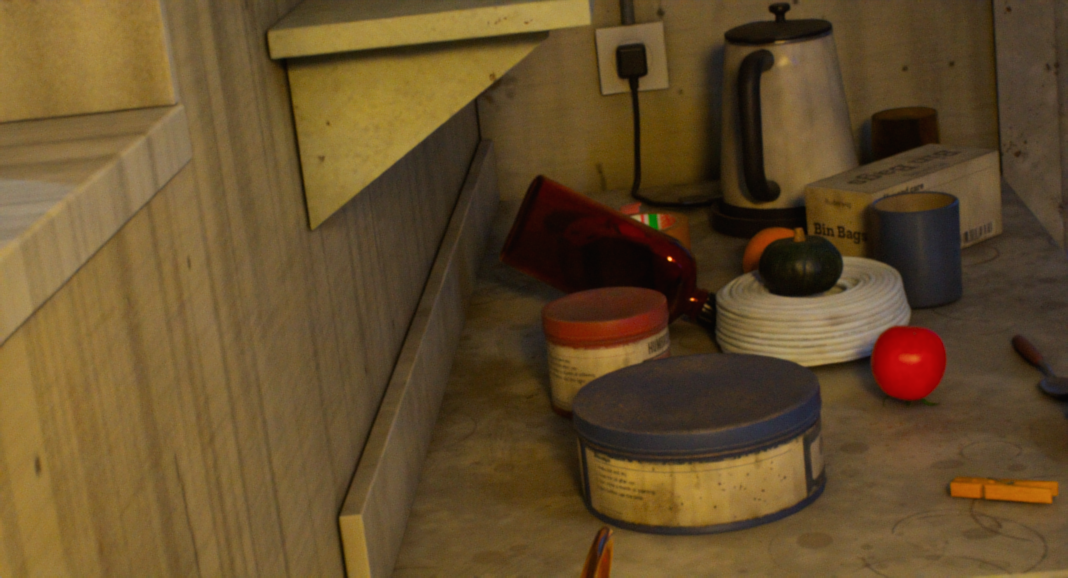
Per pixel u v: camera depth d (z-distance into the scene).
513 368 1.835
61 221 0.774
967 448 1.513
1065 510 1.379
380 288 1.591
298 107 1.284
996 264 1.984
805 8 2.450
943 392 1.640
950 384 1.656
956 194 2.030
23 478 0.719
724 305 1.771
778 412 1.411
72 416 0.782
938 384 1.597
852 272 1.819
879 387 1.669
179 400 0.944
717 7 2.456
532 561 1.399
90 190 0.816
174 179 0.974
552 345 1.677
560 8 1.206
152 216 0.928
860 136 2.489
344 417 1.376
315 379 1.285
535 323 1.968
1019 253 2.012
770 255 1.767
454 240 2.000
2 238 0.727
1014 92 2.446
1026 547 1.328
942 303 1.865
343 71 1.276
